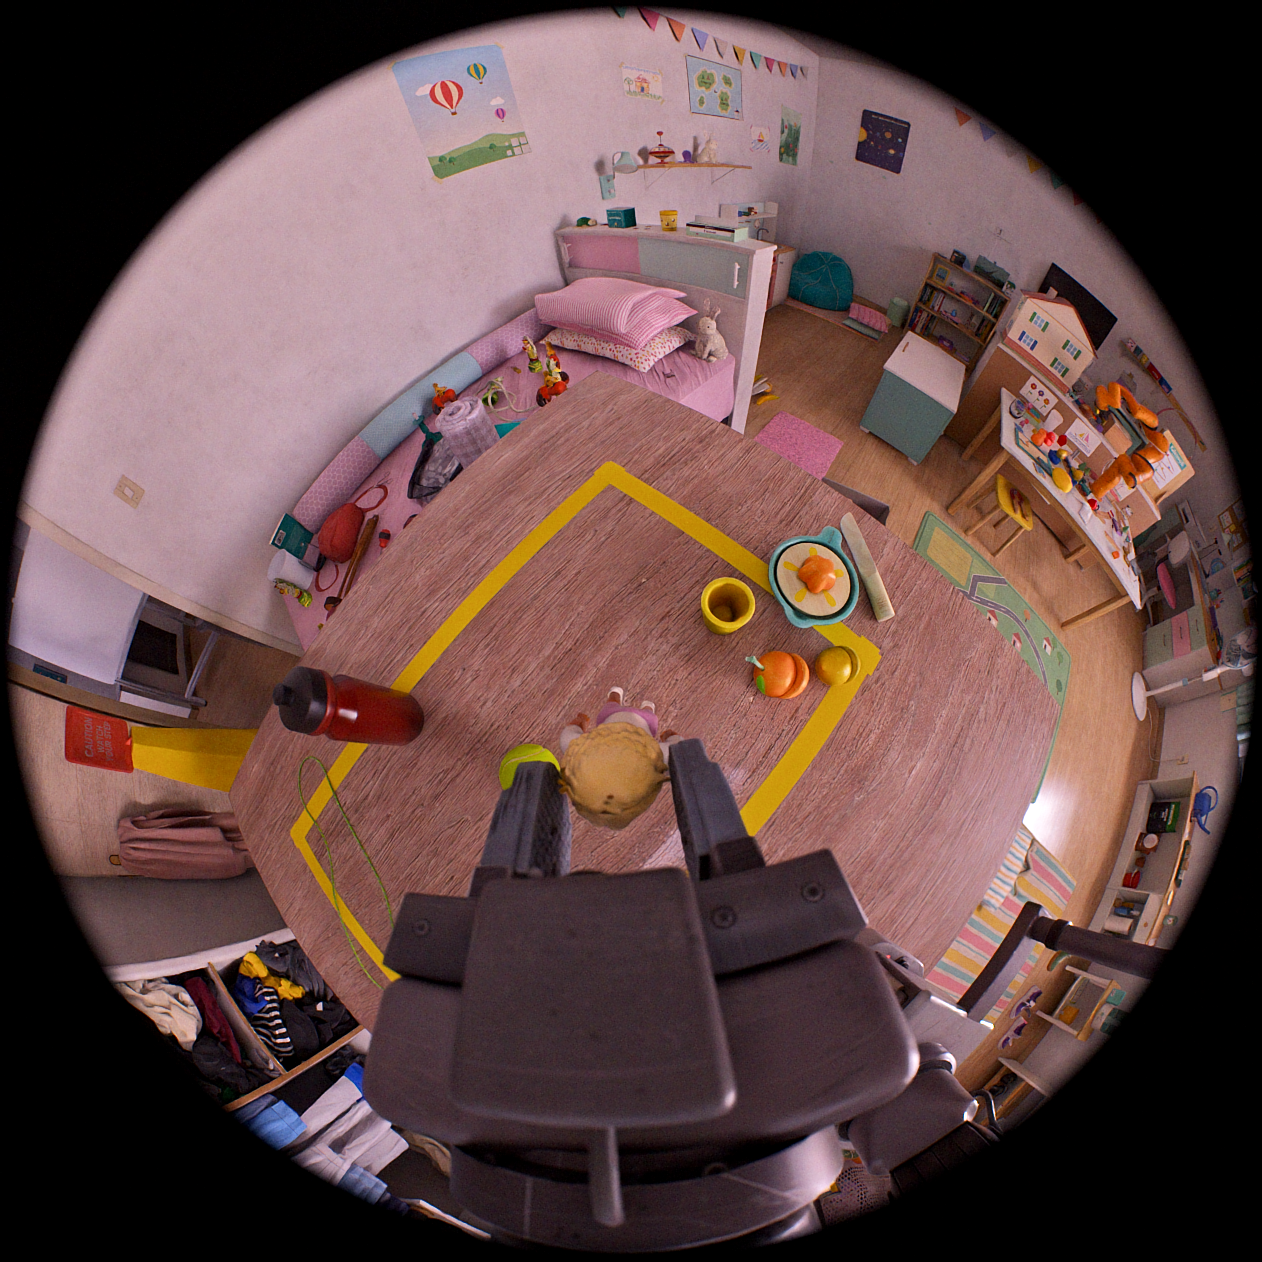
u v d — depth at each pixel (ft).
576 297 3.016
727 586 1.299
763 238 5.553
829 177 3.884
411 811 1.285
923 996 0.447
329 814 1.296
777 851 1.126
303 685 0.814
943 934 0.864
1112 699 3.076
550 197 2.598
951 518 4.655
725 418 4.575
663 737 0.558
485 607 1.540
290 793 1.341
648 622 1.445
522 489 1.730
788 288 6.604
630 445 1.754
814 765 1.209
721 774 0.311
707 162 2.775
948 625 1.300
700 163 2.683
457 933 0.167
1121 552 2.180
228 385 1.639
